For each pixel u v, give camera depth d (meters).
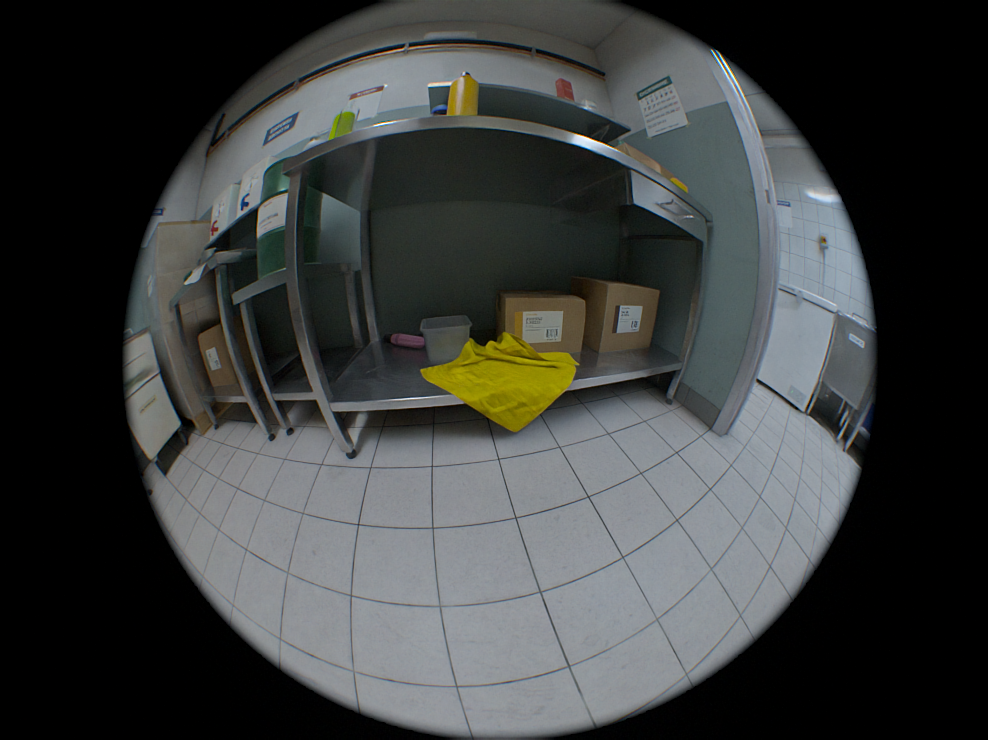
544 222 0.915
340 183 0.363
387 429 0.696
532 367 0.664
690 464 0.477
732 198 0.296
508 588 0.262
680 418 0.700
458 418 0.778
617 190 0.418
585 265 1.047
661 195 0.377
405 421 0.745
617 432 0.681
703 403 0.652
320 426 0.653
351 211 0.690
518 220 0.891
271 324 0.763
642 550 0.286
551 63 0.363
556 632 0.155
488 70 0.398
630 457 0.567
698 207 0.398
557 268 1.028
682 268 0.694
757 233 0.257
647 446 0.596
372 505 0.415
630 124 0.555
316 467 0.475
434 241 0.860
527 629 0.169
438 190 0.628
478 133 0.281
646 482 0.467
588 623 0.160
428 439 0.670
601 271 1.078
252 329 0.389
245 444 0.419
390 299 0.922
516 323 0.706
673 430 0.642
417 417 0.771
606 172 0.405
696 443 0.551
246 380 0.402
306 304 0.369
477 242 0.903
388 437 0.660
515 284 1.023
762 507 0.183
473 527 0.401
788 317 0.491
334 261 0.769
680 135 0.335
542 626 0.172
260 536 0.169
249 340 0.387
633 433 0.665
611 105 0.562
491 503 0.466
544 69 0.403
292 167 0.174
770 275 0.261
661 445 0.587
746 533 0.159
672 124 0.324
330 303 0.845
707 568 0.155
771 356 0.702
